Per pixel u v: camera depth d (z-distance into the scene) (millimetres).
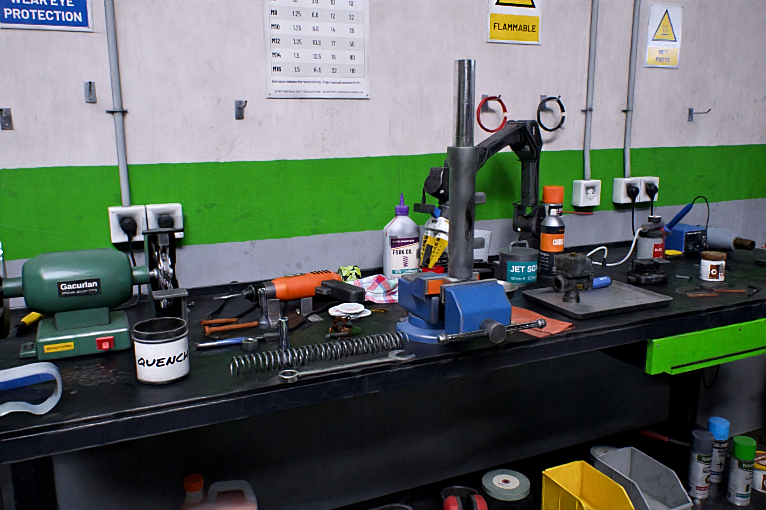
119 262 1299
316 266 1864
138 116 1595
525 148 1915
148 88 1593
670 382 2585
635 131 2268
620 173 2275
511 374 2238
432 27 1877
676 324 1539
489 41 1959
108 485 1732
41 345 1234
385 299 1659
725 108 2431
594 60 2113
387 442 2077
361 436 2032
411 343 1341
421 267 1971
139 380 1150
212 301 1653
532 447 2341
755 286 1751
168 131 1631
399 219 1772
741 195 2556
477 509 1850
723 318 1606
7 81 1469
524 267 1761
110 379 1164
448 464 2196
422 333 1350
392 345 1298
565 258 1582
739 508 1963
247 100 1697
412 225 1778
